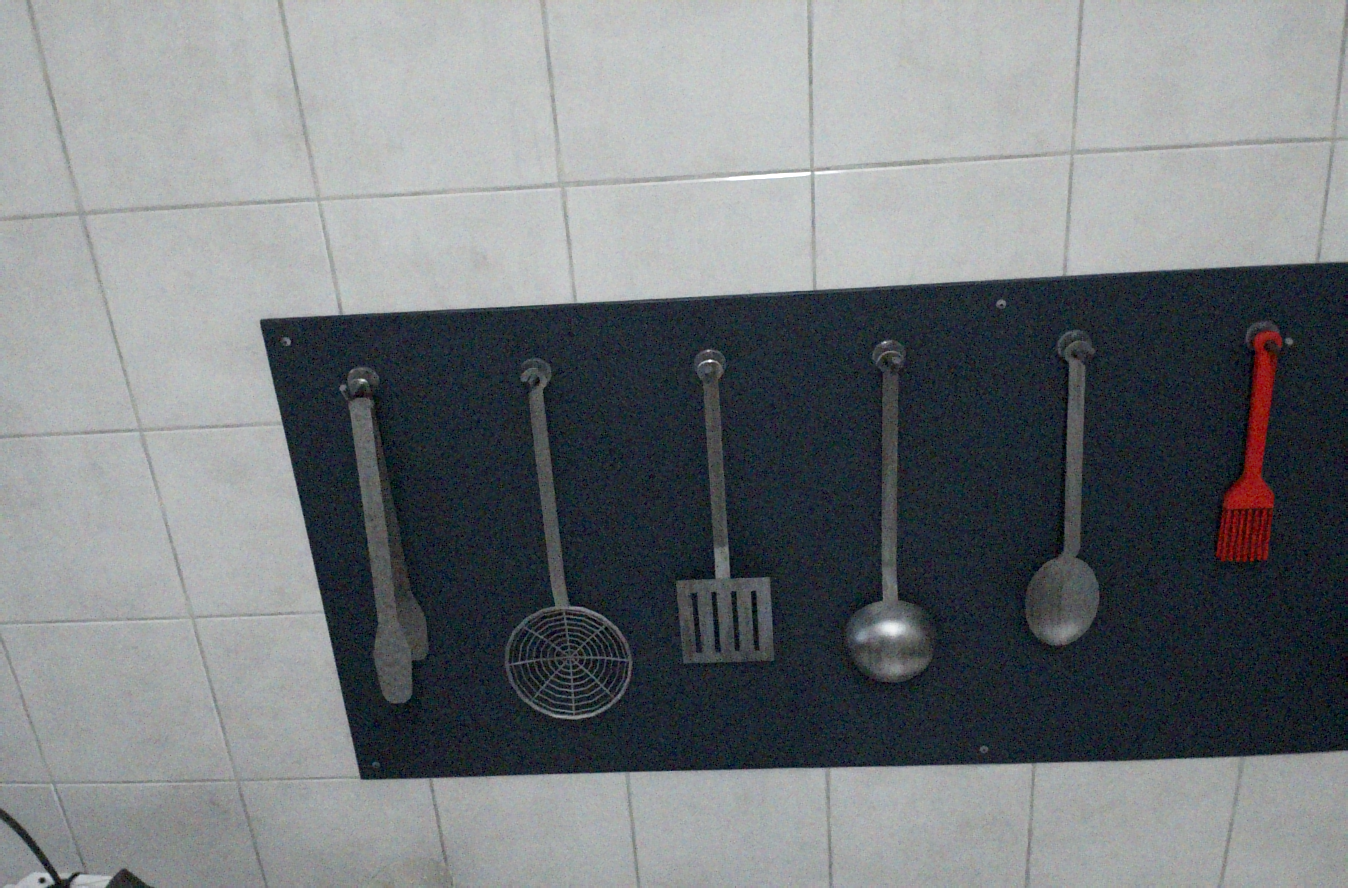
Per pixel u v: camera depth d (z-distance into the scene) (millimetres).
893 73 1008
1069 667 1236
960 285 1076
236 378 1151
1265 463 1133
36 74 1041
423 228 1082
